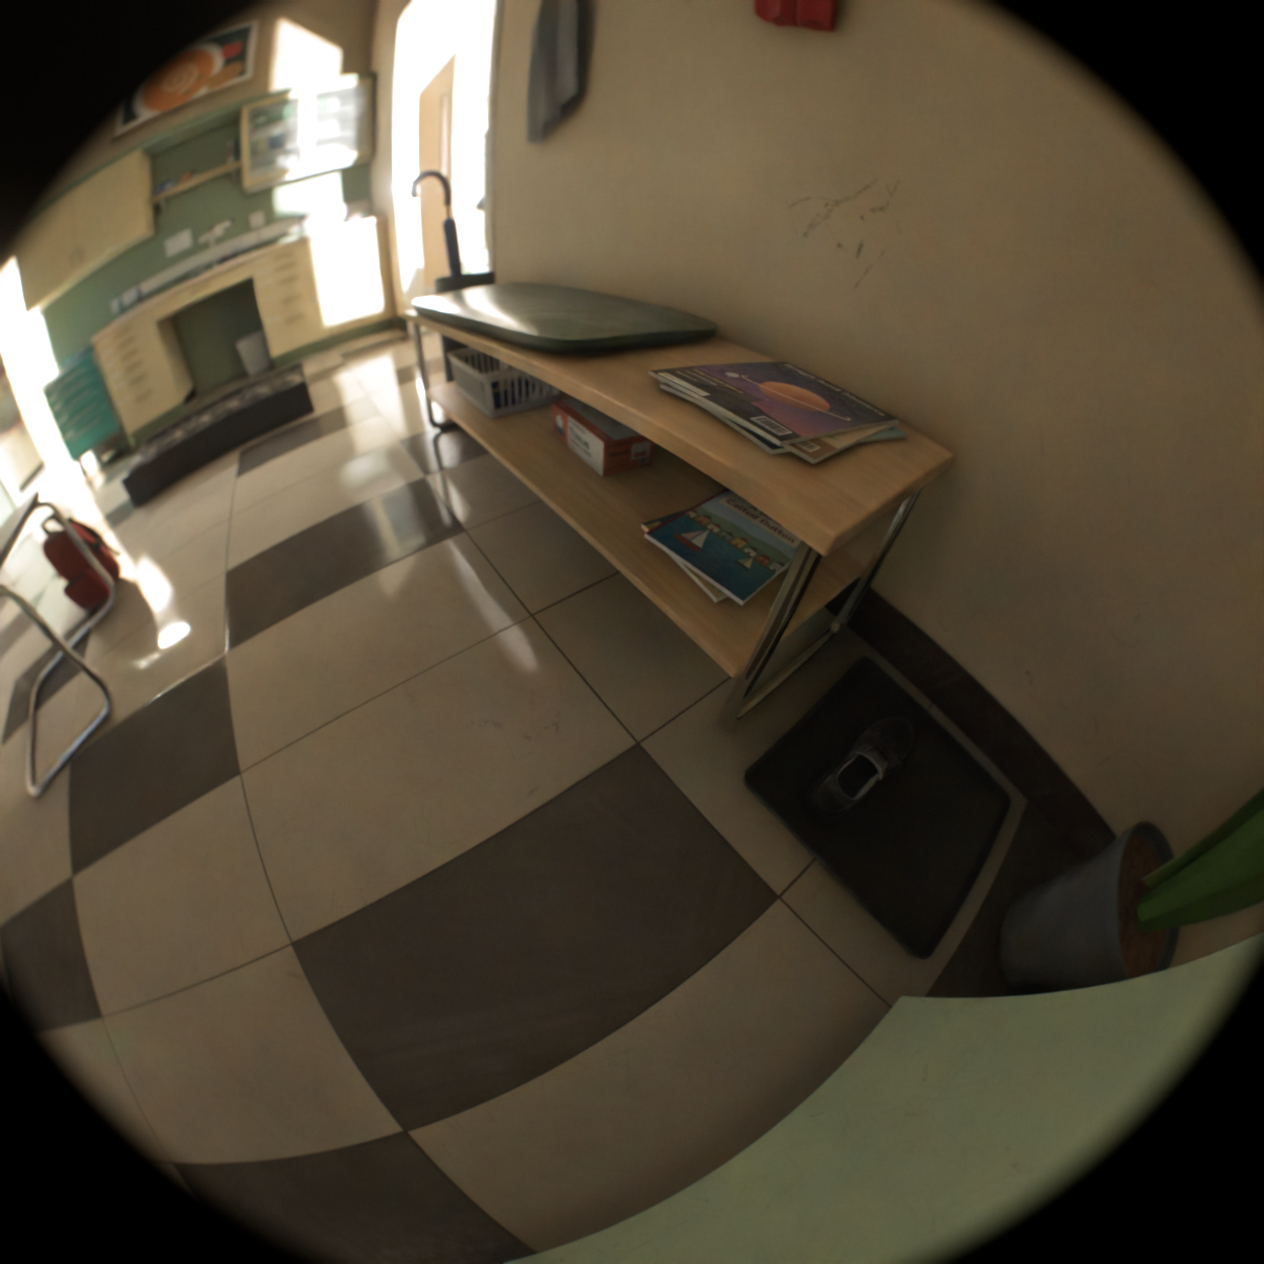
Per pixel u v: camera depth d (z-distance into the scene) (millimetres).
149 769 467
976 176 221
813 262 497
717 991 406
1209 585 200
